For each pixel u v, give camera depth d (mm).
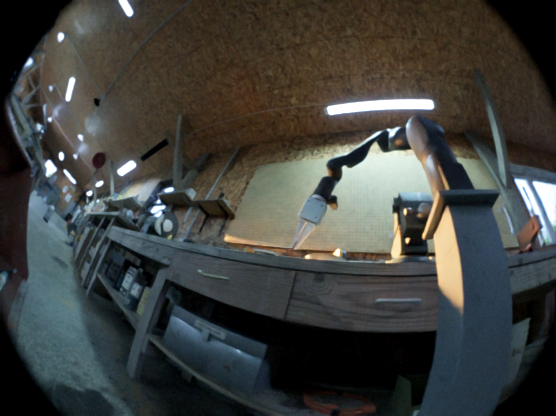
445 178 246
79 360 248
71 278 978
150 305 667
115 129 2684
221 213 1756
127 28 964
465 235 176
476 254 152
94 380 222
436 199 227
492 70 508
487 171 922
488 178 889
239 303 513
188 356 519
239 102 1960
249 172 2062
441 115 1297
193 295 1313
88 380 193
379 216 1166
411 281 379
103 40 980
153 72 1649
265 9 984
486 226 159
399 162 1378
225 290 556
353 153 764
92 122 2559
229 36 1268
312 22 1038
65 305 513
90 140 3158
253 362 461
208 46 1373
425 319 305
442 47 727
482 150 1014
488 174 904
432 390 110
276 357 547
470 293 132
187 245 753
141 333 580
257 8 980
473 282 136
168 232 1376
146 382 470
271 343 559
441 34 621
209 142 2602
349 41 1107
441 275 224
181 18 1035
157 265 1433
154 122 2426
